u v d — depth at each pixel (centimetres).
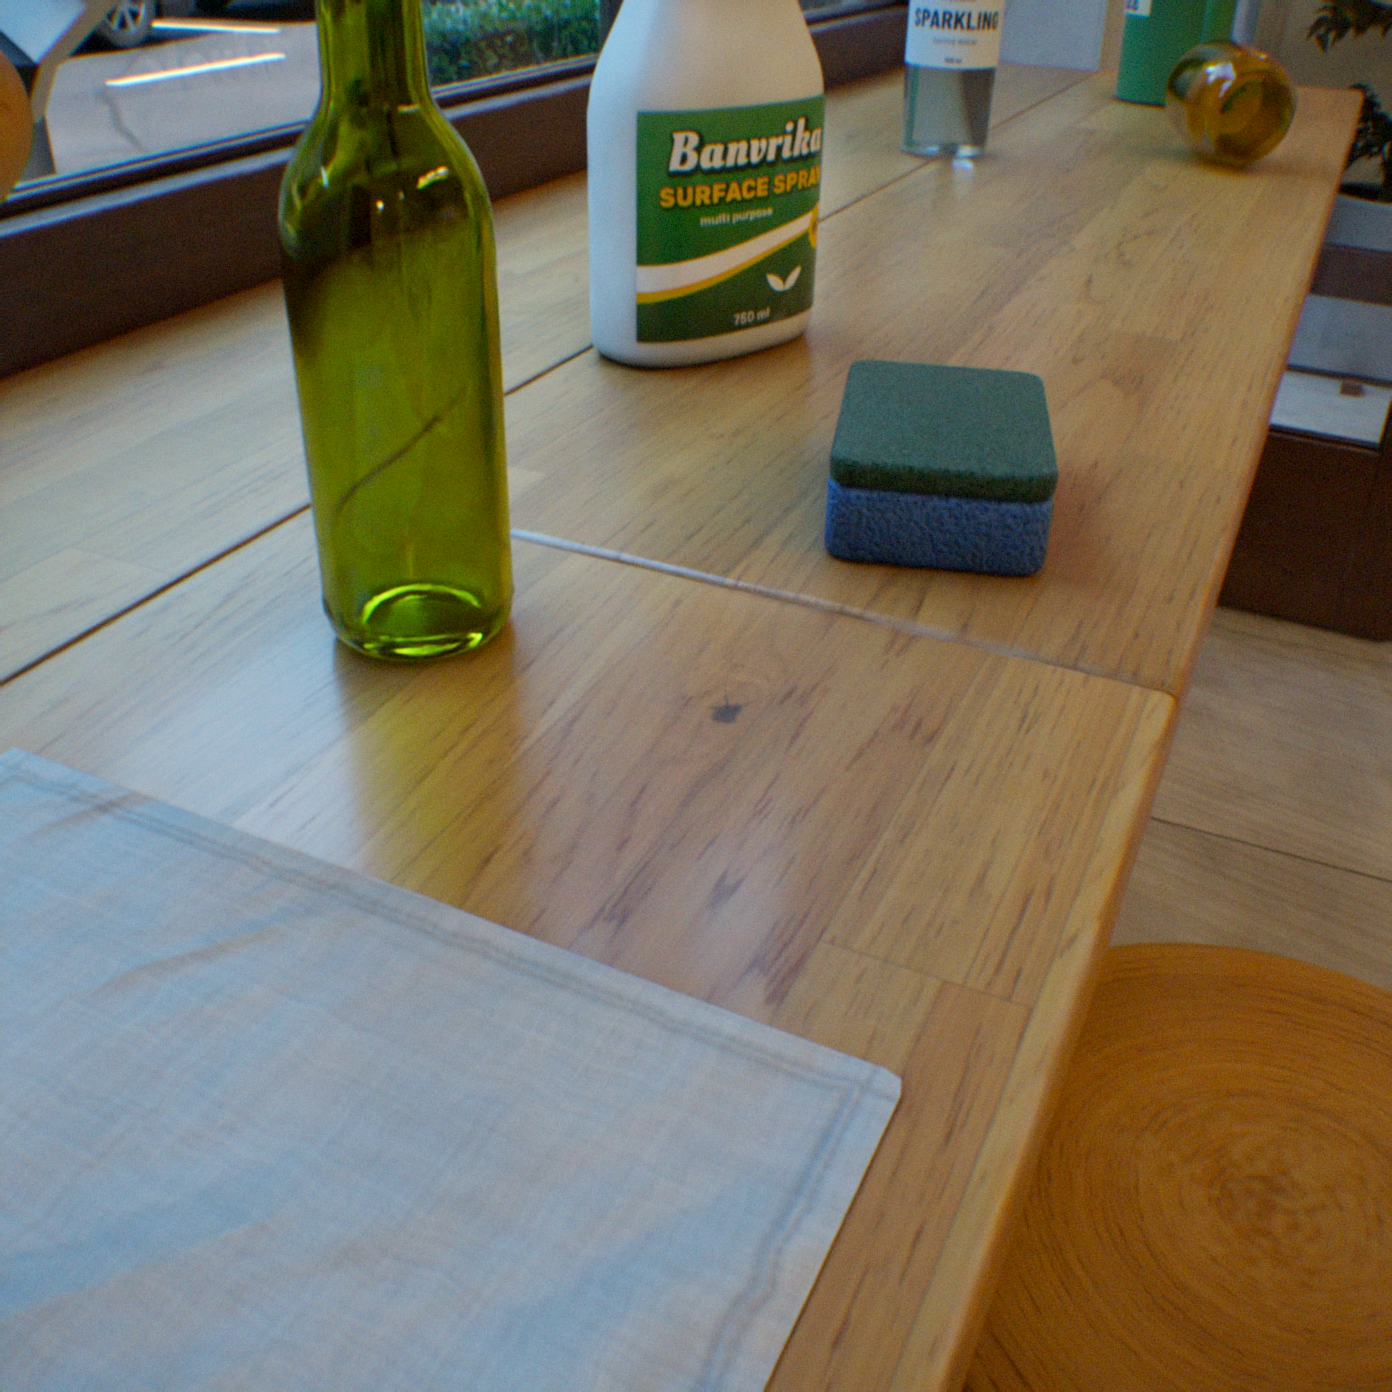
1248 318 63.4
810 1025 24.4
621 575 39.3
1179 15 117.3
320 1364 18.5
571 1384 18.4
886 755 31.7
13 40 29.4
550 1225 20.6
